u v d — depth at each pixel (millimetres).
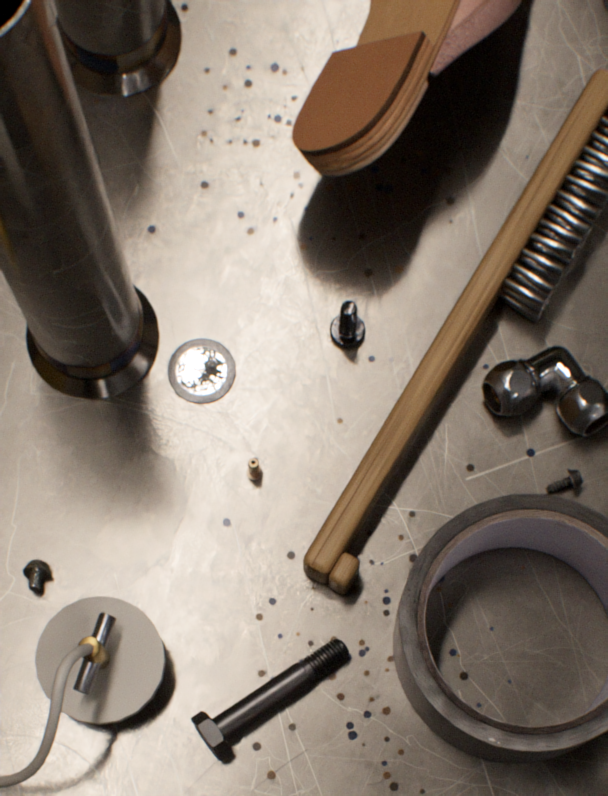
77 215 580
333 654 716
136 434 747
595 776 719
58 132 523
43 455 746
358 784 720
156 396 750
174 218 764
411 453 744
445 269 758
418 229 761
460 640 730
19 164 525
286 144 769
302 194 765
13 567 737
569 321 753
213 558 737
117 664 701
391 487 742
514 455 743
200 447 746
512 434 745
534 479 741
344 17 779
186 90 774
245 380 750
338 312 755
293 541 738
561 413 730
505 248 730
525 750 661
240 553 737
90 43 738
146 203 765
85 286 636
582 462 742
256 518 740
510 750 666
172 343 754
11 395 750
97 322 675
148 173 767
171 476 743
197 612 733
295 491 742
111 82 767
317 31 778
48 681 700
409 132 769
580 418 723
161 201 765
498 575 734
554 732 664
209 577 736
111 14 713
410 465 743
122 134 771
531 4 779
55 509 742
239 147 769
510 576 734
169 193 766
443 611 732
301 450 745
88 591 735
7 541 739
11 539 739
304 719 725
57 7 728
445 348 723
